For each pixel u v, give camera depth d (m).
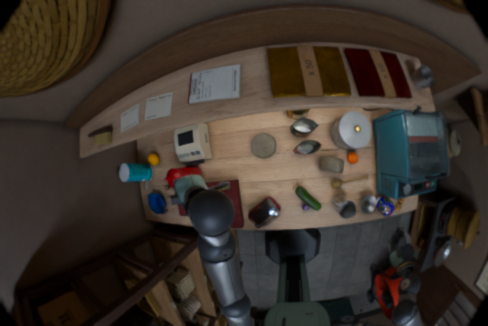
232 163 0.745
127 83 0.321
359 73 0.215
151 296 0.513
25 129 0.195
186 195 0.296
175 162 0.828
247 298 0.360
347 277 1.356
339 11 0.144
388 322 0.793
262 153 0.650
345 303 1.226
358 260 1.322
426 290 0.576
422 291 0.640
